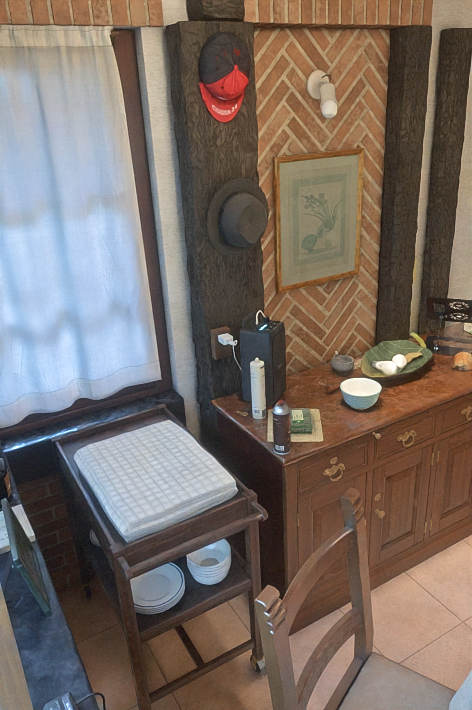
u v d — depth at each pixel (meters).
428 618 2.188
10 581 1.470
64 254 1.991
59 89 1.807
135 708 1.921
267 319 2.119
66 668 1.229
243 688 1.966
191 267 2.174
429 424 2.179
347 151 2.377
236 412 2.119
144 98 1.966
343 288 2.644
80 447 2.044
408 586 2.337
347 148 2.400
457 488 2.432
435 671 1.985
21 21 1.670
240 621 2.222
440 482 2.347
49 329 2.026
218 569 1.781
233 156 2.021
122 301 2.160
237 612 2.263
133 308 2.177
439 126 2.577
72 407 2.241
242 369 2.131
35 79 1.771
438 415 2.189
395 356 2.329
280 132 2.221
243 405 2.166
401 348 2.446
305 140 2.286
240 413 2.110
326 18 2.059
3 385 1.995
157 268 2.226
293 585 1.255
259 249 2.205
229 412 2.122
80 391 2.220
